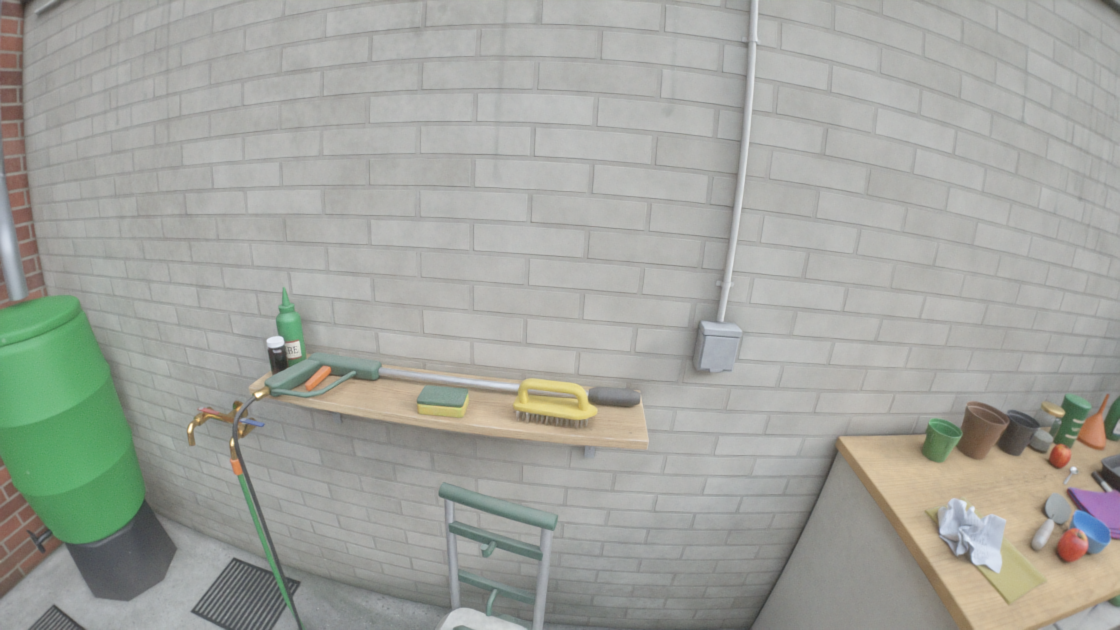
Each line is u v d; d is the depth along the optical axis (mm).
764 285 885
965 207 775
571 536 1151
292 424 1123
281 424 1129
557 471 1079
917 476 789
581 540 1154
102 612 902
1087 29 560
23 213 971
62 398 825
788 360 933
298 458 1164
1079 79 611
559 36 768
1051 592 412
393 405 856
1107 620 485
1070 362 851
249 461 1201
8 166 873
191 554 1289
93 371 961
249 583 1251
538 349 976
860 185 797
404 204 899
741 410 982
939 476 778
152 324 1079
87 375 929
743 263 875
